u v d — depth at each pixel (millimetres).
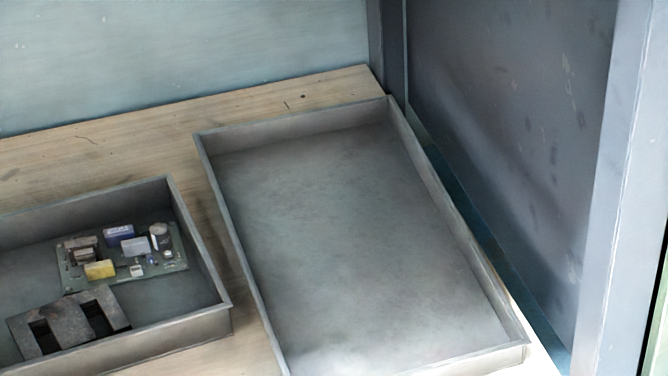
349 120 1297
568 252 1124
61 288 1108
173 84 1348
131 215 1176
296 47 1388
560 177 1087
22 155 1234
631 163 847
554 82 1035
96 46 1271
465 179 1345
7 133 1297
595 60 948
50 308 1061
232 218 1192
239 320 1106
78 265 1114
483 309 1138
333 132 1298
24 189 1199
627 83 811
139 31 1281
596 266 956
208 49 1336
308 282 1141
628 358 1036
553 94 1045
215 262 1154
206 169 1192
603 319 976
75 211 1140
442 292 1148
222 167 1243
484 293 1152
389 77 1429
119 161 1241
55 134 1261
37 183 1207
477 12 1155
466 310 1135
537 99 1082
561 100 1033
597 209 921
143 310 1098
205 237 1176
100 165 1234
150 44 1299
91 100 1315
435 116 1378
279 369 1070
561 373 1345
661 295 979
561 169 1079
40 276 1115
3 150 1236
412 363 1084
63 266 1122
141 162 1243
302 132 1281
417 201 1234
